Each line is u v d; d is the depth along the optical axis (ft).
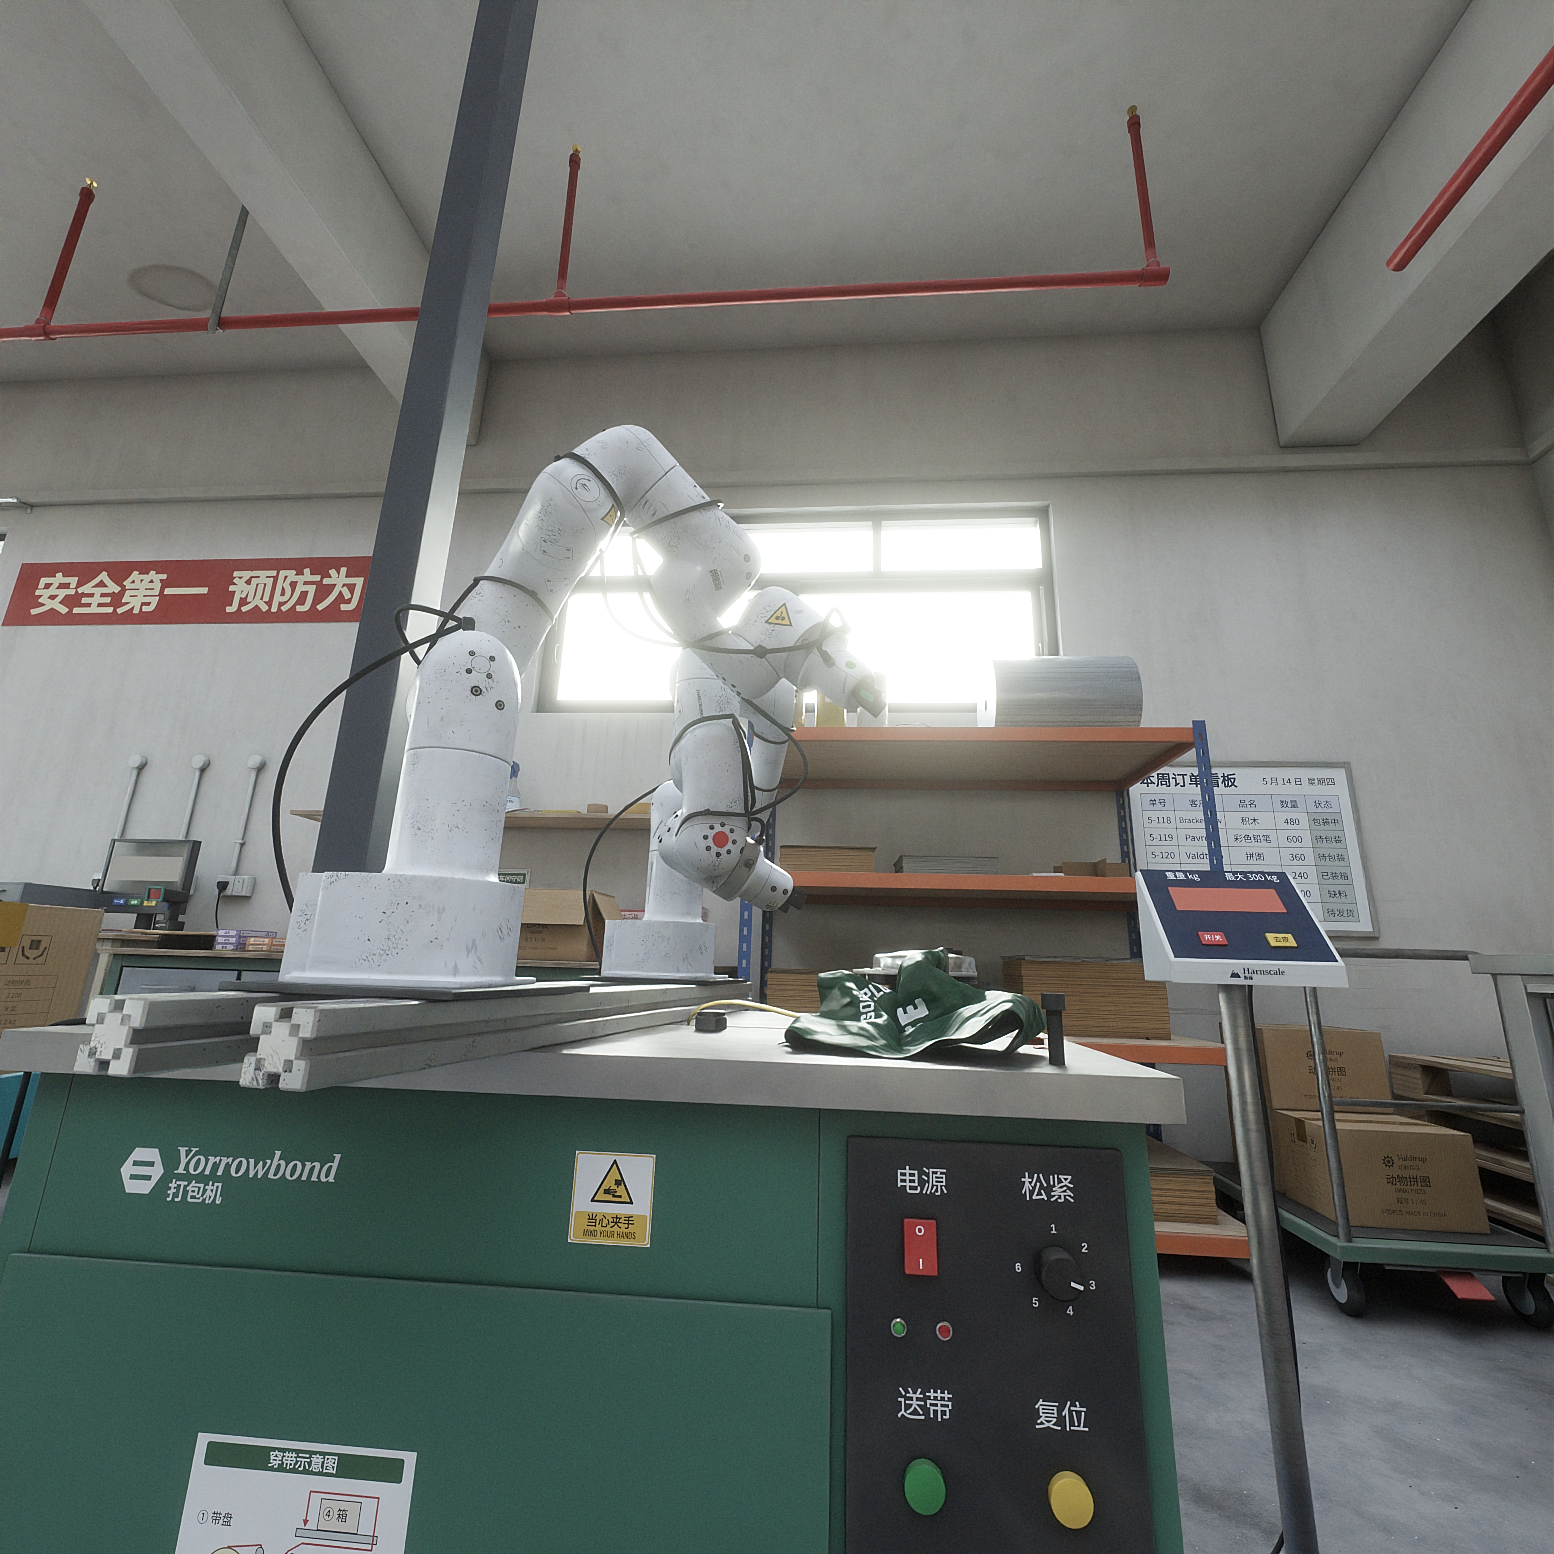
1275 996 9.061
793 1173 1.703
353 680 1.896
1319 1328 5.687
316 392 12.806
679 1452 1.567
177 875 9.866
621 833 10.290
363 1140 1.801
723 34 8.131
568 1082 1.734
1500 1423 4.519
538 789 10.562
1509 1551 3.496
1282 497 10.783
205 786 11.013
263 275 11.200
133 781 11.064
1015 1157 1.651
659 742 10.595
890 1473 1.519
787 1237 1.670
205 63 7.048
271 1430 1.641
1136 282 7.830
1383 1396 4.777
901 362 11.956
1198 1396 4.714
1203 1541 3.502
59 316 12.040
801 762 9.364
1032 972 7.824
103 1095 1.882
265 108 7.704
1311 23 7.890
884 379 11.897
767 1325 1.615
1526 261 8.044
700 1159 1.727
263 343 12.455
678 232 10.351
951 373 11.821
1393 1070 8.570
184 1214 1.791
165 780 11.094
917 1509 1.481
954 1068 1.680
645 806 9.536
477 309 4.957
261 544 12.069
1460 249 7.934
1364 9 7.763
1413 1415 4.576
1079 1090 1.640
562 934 7.847
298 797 10.840
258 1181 1.797
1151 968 3.633
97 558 12.270
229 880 10.442
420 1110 1.808
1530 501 10.450
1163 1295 6.193
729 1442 1.564
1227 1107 8.791
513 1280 1.694
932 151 9.232
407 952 1.603
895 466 11.308
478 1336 1.656
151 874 9.900
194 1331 1.707
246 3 7.451
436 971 1.614
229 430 12.747
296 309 11.776
